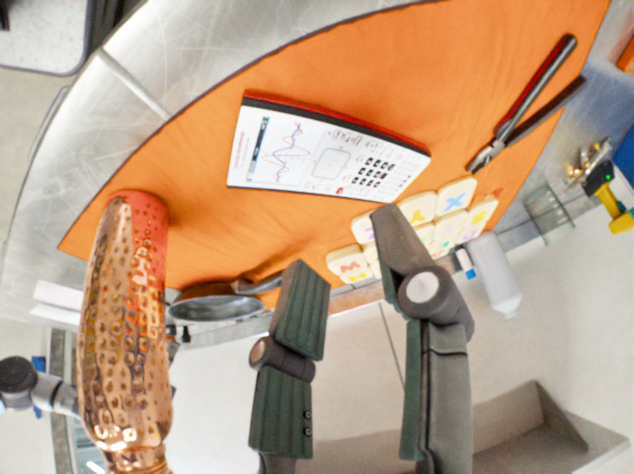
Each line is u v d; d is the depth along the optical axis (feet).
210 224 0.816
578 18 0.239
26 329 6.131
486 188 1.043
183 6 0.231
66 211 0.500
